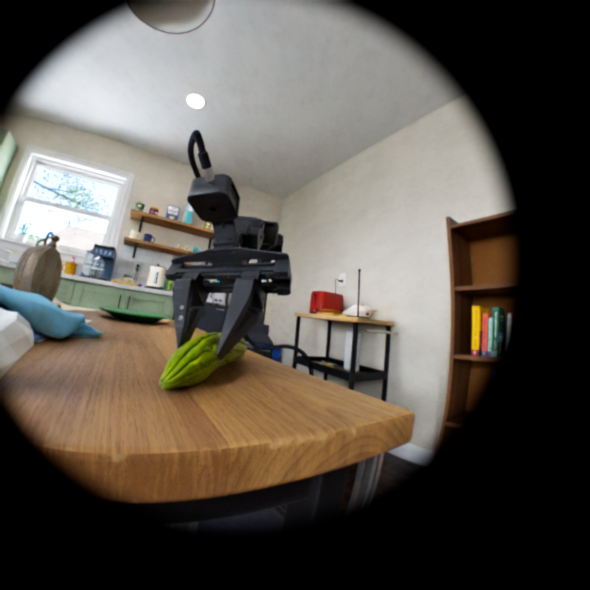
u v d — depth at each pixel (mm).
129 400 140
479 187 1271
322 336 2222
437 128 1569
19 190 2105
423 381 1362
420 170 1664
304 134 2137
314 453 125
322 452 127
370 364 1727
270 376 254
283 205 3342
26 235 2041
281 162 2595
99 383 158
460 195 1380
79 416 107
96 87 1816
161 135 2388
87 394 135
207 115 2061
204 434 114
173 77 1699
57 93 1867
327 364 1810
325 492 162
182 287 258
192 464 97
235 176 2990
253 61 1512
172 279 300
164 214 2658
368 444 144
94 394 138
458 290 1081
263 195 3274
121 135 2435
